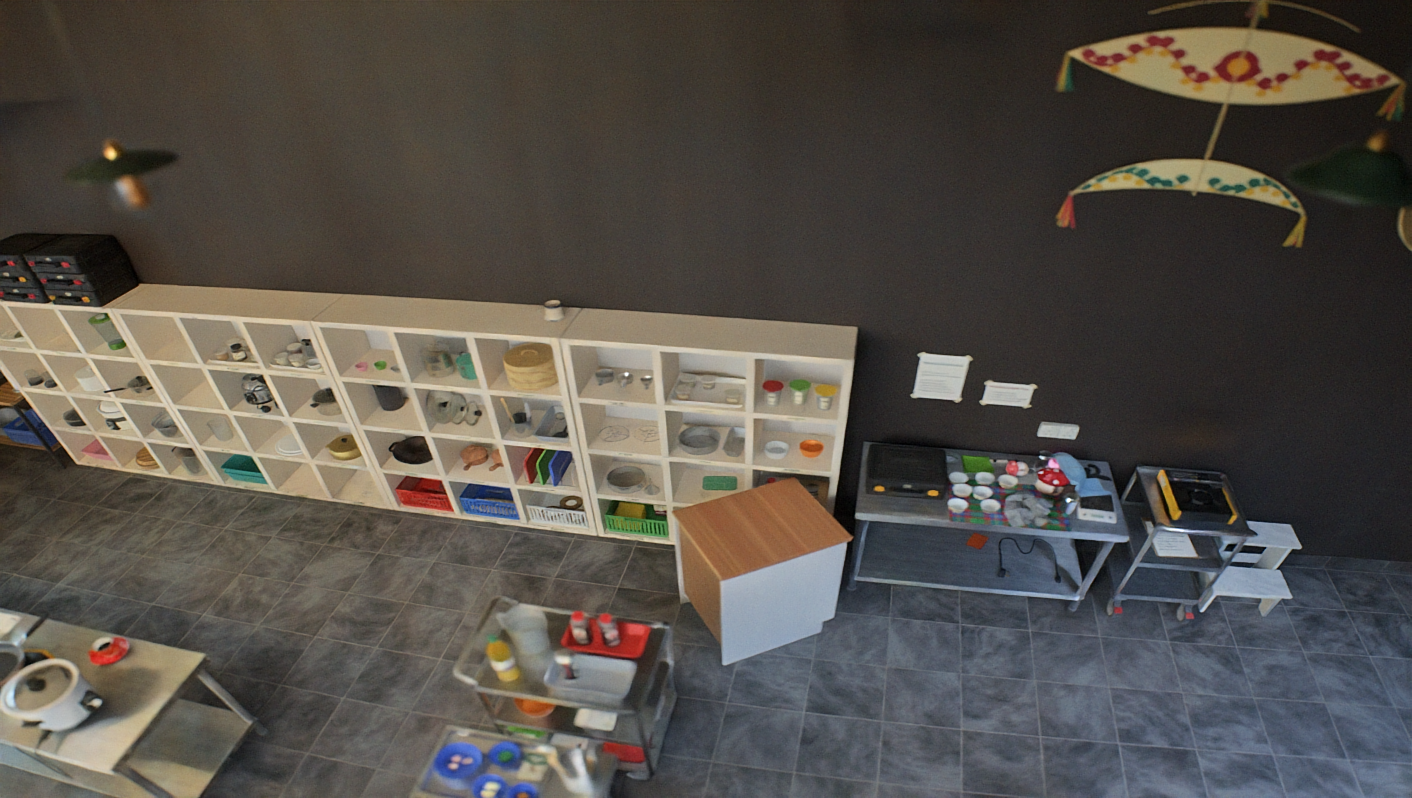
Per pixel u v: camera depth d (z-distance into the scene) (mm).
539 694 2796
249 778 3214
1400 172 1722
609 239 3548
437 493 4848
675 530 3706
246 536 4549
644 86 3022
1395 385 3353
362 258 3847
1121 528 3542
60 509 4726
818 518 3578
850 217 3280
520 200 3477
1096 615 4009
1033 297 3393
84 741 2579
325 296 4007
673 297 3715
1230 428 3691
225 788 3166
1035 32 2637
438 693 3642
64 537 4505
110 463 5093
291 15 3006
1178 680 3634
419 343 3980
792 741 3430
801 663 3804
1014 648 3847
